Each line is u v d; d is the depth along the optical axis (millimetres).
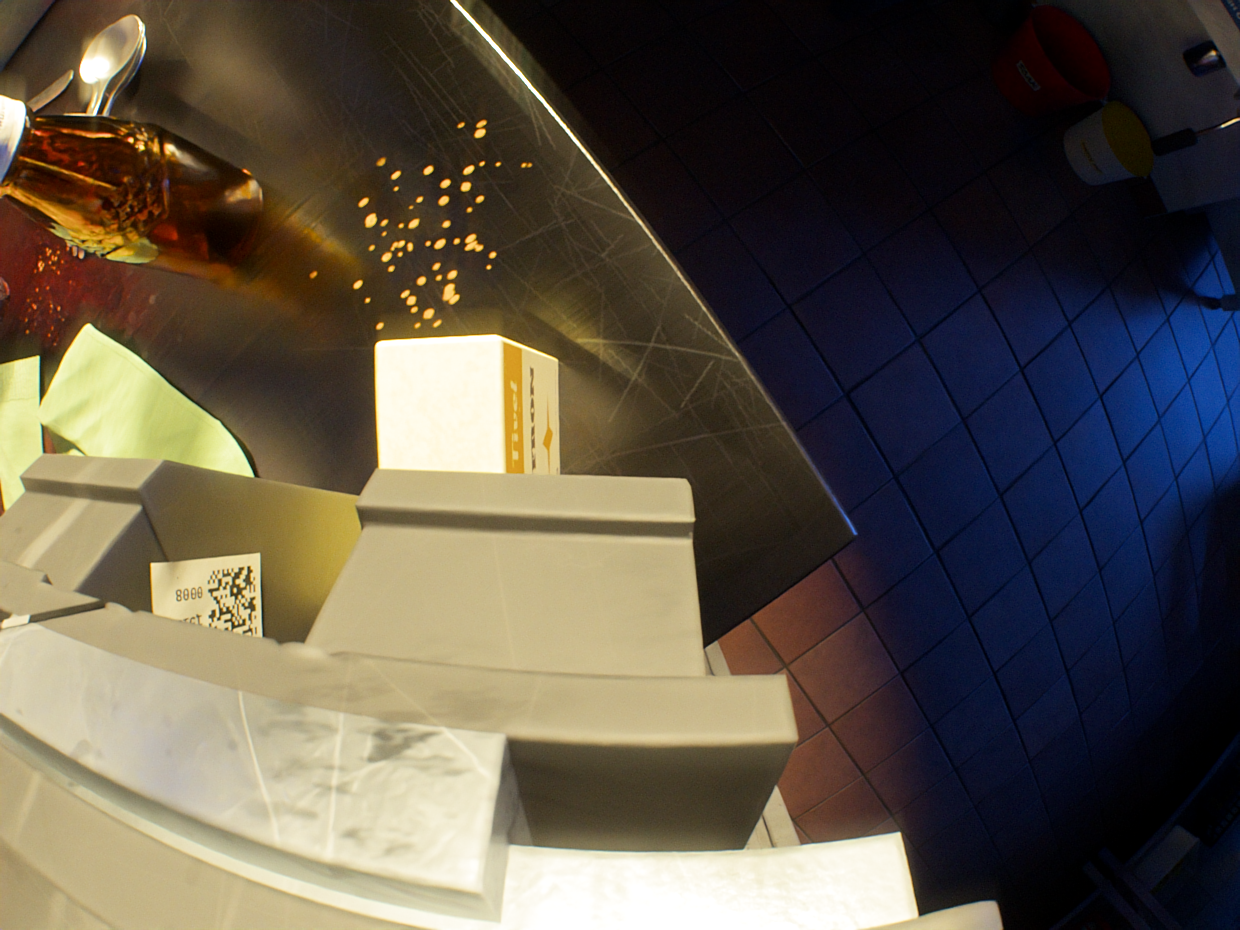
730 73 1060
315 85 207
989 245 1122
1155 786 1399
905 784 1299
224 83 203
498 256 222
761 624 1218
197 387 224
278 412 227
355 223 217
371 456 231
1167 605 1274
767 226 1108
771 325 1136
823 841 1315
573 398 230
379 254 220
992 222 1114
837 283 1128
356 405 228
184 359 222
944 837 1340
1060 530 1221
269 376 225
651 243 223
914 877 1360
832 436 1169
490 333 226
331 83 207
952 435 1178
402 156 214
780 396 1155
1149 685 1314
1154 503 1224
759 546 240
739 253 1115
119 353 215
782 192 1099
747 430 234
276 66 204
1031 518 1211
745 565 241
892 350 1149
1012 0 932
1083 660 1278
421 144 214
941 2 1032
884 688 1253
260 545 65
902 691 1256
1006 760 1310
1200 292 1145
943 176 1098
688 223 1104
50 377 218
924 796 1311
